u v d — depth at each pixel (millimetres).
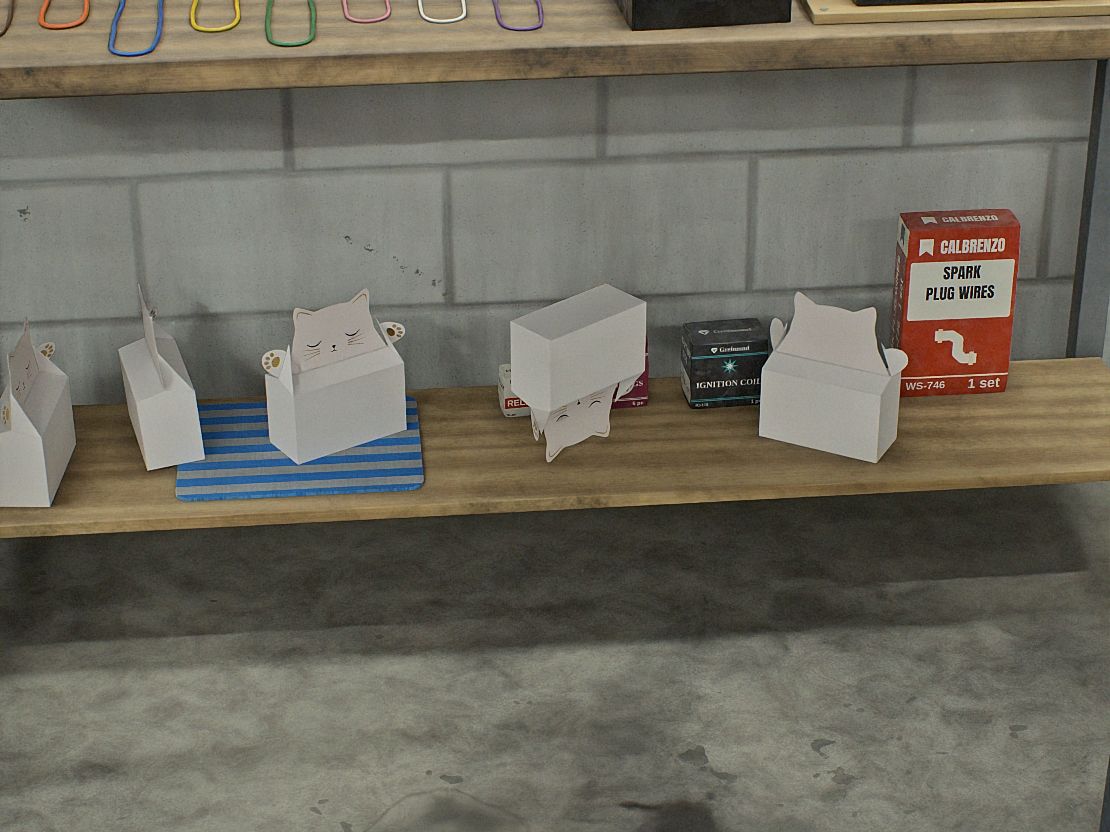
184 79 2269
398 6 2391
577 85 3064
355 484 2922
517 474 2950
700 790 2692
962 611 3016
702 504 3255
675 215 3164
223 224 3110
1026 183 3190
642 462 2976
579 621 3000
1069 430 3045
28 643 2959
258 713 2826
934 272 3042
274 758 2748
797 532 3189
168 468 2967
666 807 2664
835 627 2985
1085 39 2337
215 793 2690
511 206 3135
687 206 3159
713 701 2845
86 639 2967
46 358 2955
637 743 2771
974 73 3108
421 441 3026
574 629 2984
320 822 2643
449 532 3192
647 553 3143
